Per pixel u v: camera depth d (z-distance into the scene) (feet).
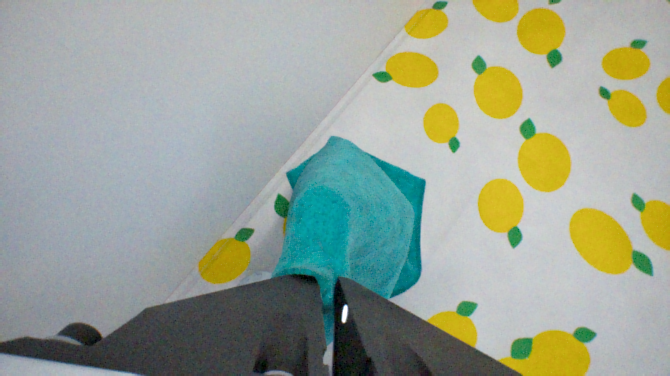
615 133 0.865
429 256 0.803
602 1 0.992
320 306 0.222
